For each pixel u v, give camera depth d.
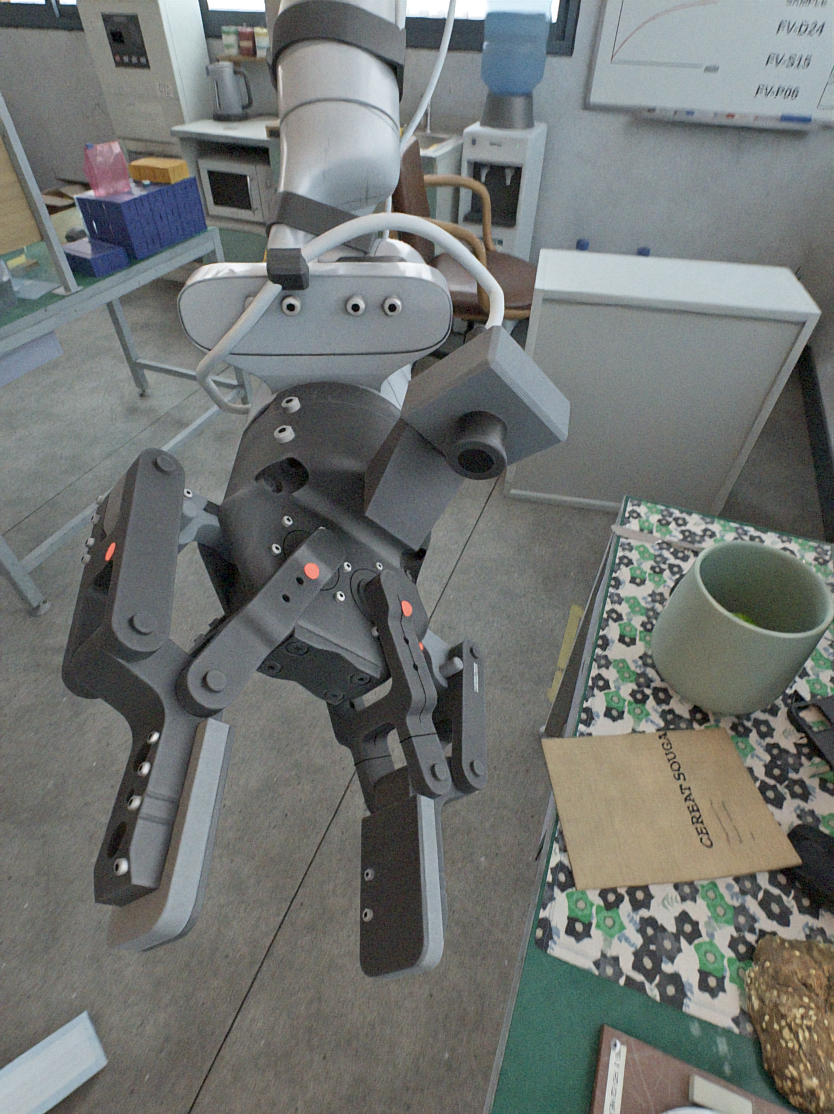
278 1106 0.985
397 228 0.175
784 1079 0.426
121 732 1.467
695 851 0.548
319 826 1.311
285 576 0.151
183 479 0.149
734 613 0.672
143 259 1.742
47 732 1.464
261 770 1.402
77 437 2.397
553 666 1.627
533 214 2.852
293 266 0.173
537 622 1.738
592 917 0.512
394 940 0.135
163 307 3.349
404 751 0.162
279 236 0.313
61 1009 1.073
